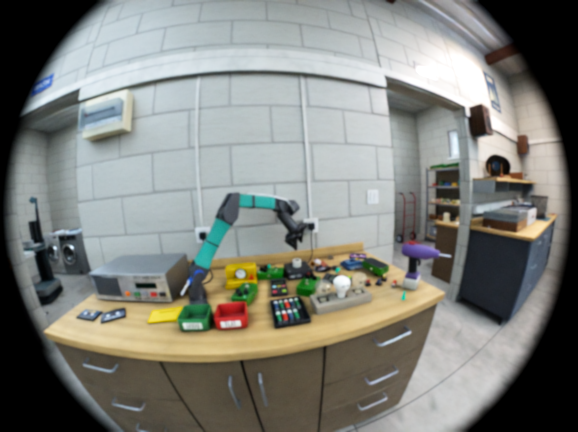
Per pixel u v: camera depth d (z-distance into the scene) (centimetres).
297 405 48.8
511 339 74.5
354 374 51.5
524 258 82.7
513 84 146.4
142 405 36.1
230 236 97.7
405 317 50.4
